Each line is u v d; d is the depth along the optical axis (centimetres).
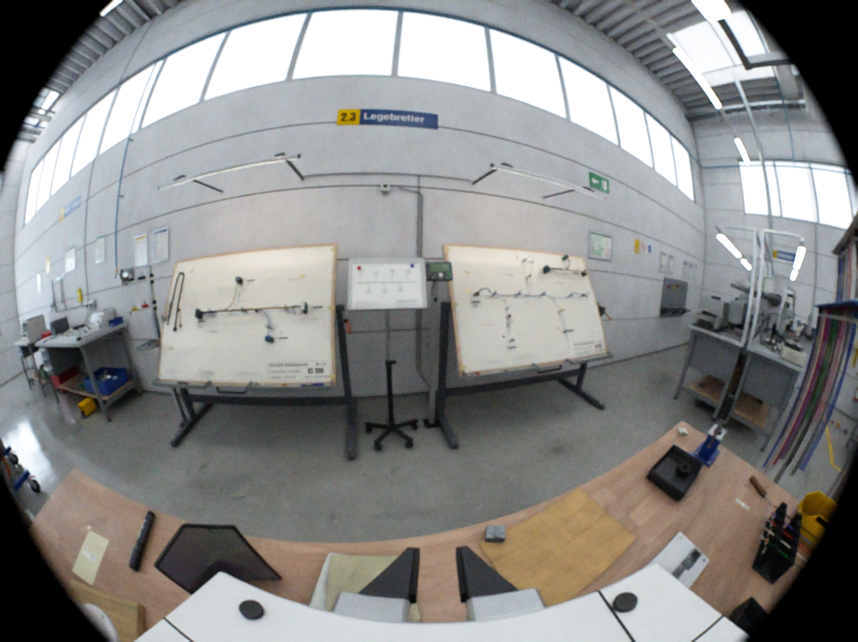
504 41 166.2
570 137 210.4
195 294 139.3
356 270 150.2
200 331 134.3
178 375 122.0
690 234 302.6
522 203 219.8
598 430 172.6
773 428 61.3
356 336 218.7
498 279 190.0
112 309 138.3
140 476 78.7
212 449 133.2
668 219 276.1
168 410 158.5
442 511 115.7
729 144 173.3
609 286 270.6
